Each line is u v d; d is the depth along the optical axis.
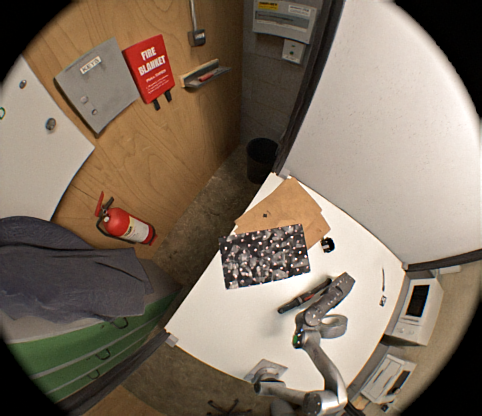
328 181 0.578
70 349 0.161
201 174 1.431
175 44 0.394
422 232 0.318
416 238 0.363
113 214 0.597
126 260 0.614
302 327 0.341
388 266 0.536
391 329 0.473
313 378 0.372
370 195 0.463
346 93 0.252
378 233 0.571
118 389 0.645
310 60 0.211
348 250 0.584
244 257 0.591
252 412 0.713
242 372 0.419
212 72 0.661
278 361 0.433
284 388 0.241
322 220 0.631
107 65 0.224
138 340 0.818
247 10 0.395
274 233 0.615
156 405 0.686
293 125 0.428
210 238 1.447
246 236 0.613
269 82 0.902
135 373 0.883
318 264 0.572
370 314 0.462
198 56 0.543
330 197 0.641
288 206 0.652
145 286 0.625
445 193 0.157
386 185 0.370
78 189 0.442
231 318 0.513
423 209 0.274
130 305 0.472
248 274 0.569
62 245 0.306
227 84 0.906
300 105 0.350
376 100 0.204
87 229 0.568
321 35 0.138
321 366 0.185
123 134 0.530
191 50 0.481
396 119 0.195
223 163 1.713
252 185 1.619
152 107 0.574
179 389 0.859
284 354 0.445
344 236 0.606
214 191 1.601
